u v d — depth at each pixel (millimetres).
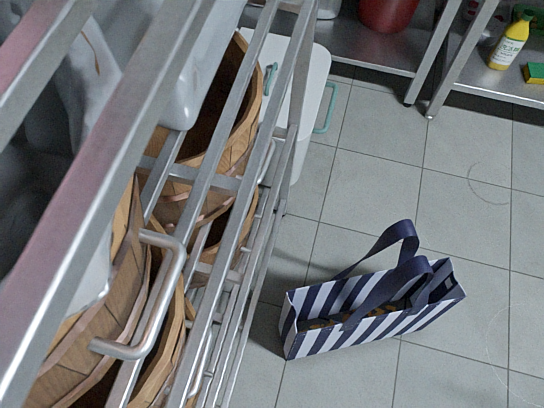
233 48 872
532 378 1300
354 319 1017
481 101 1774
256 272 1421
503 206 1559
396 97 1769
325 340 1151
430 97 1775
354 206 1540
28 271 158
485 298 1405
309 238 1480
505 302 1401
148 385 568
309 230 1494
